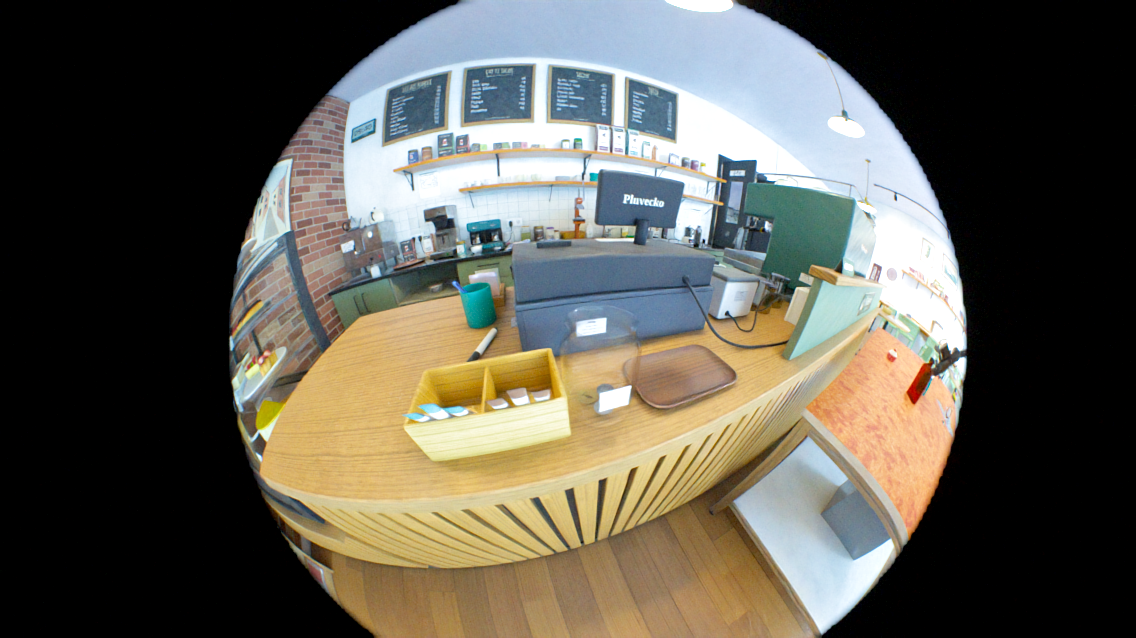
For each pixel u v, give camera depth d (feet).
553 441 0.823
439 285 5.253
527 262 0.995
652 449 0.806
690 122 5.842
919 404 1.020
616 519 1.830
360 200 3.841
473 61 2.792
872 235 1.629
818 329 1.287
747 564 1.928
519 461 0.737
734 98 4.566
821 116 2.976
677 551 2.315
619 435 0.856
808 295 1.066
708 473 2.054
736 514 2.218
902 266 5.912
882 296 8.075
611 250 1.199
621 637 1.305
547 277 1.067
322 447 0.549
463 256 4.854
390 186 4.132
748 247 10.423
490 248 5.677
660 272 1.272
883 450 0.847
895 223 5.413
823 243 1.610
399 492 0.538
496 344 1.395
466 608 1.399
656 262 1.226
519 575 1.991
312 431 0.588
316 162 1.642
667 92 4.941
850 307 1.550
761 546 1.725
